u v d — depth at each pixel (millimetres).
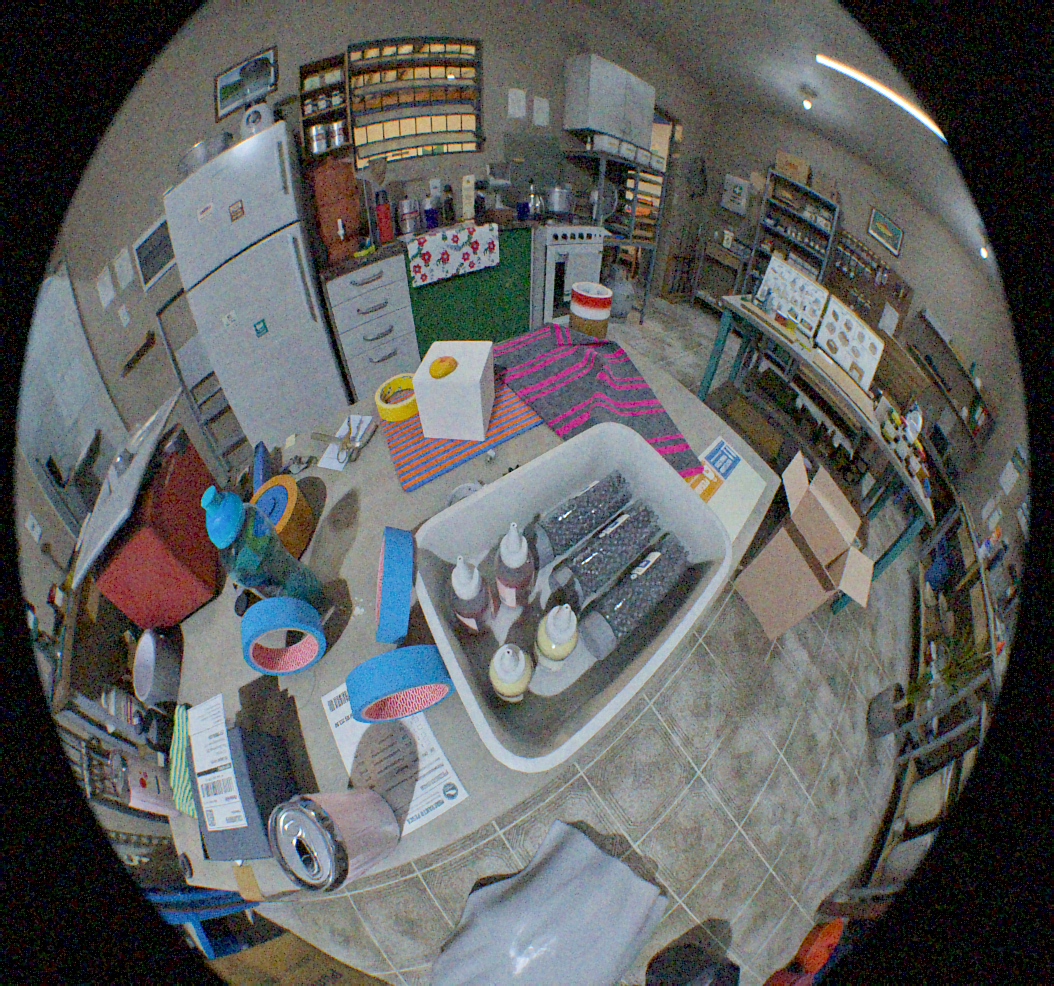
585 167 1818
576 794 706
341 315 1222
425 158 1267
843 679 714
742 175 1991
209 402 1181
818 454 1364
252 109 307
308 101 578
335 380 1245
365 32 479
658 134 2573
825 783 455
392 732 219
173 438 189
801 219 1562
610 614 275
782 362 2442
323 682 237
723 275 2965
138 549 132
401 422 470
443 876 512
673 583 293
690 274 3269
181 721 132
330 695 230
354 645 266
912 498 503
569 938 298
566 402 499
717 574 239
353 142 980
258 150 425
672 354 2357
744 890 322
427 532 267
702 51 811
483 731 172
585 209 2093
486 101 1165
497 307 1757
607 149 1382
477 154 1409
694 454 435
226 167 366
